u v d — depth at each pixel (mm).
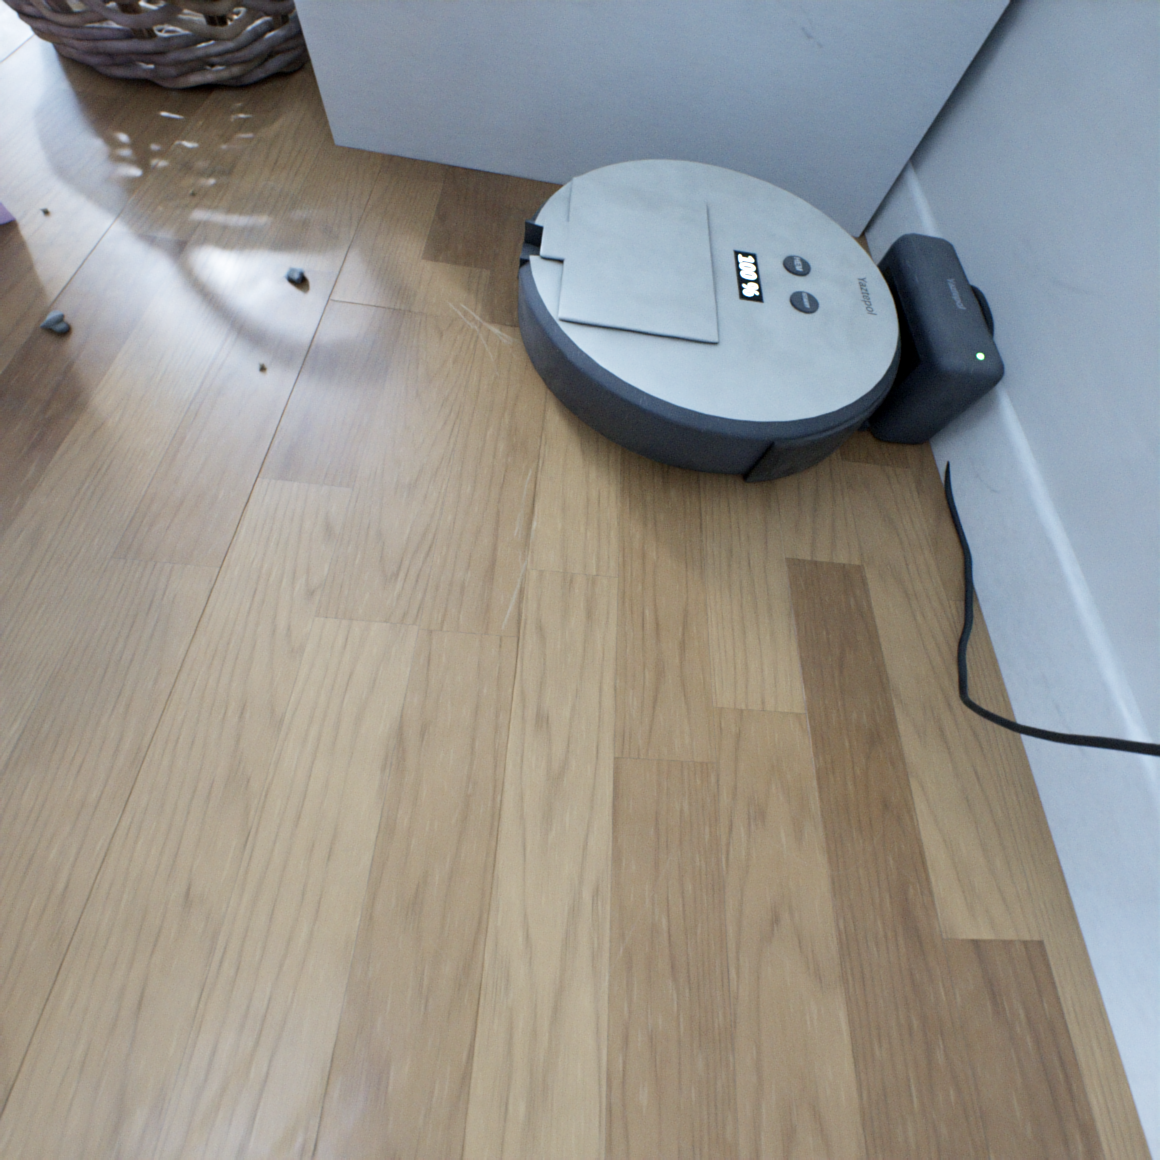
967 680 356
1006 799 324
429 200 502
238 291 418
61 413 349
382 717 294
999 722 276
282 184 482
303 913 251
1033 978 282
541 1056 240
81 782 261
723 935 271
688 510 386
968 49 430
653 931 267
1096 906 290
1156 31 312
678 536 374
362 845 266
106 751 268
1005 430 380
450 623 323
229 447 355
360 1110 224
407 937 252
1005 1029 270
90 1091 215
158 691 284
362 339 414
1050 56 382
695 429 326
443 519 354
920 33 422
